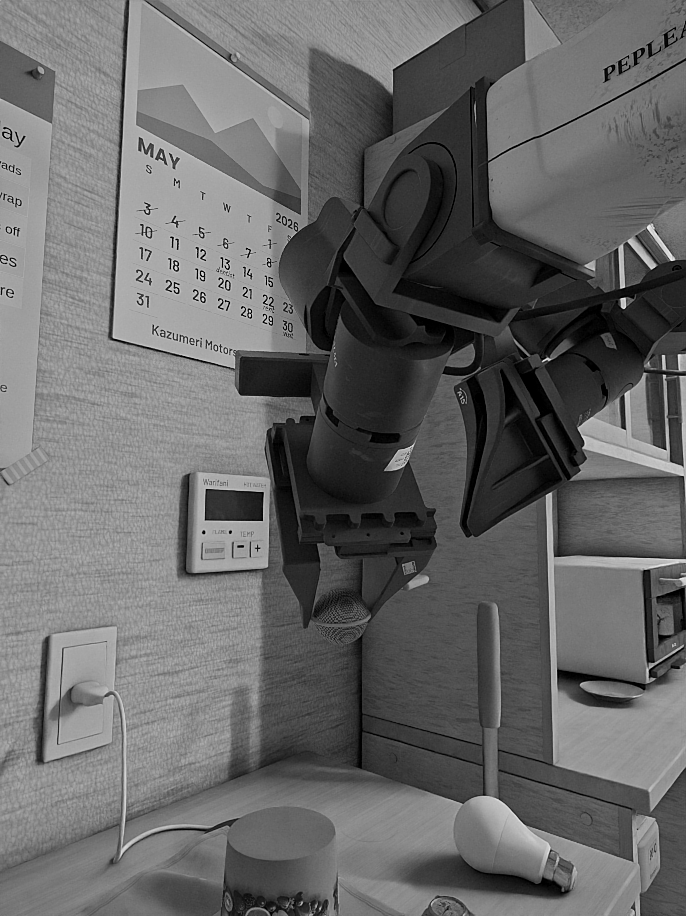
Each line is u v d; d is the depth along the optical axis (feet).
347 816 2.121
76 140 2.144
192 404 2.445
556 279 0.848
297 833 1.188
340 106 3.305
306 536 1.090
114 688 2.120
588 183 0.648
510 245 0.739
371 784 2.382
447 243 0.757
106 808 2.071
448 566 2.804
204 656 2.411
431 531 1.161
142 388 2.279
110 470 2.161
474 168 0.728
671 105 0.571
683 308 1.497
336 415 1.016
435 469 2.895
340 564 3.063
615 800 2.261
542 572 2.513
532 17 3.046
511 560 2.608
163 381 2.350
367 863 1.829
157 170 2.375
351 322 0.933
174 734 2.287
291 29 3.043
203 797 2.260
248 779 2.421
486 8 4.744
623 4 0.616
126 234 2.254
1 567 1.870
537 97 0.676
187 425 2.420
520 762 2.506
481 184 0.713
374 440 1.024
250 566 2.544
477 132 0.724
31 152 2.016
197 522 2.357
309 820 1.240
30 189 2.006
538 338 1.661
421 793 2.306
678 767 2.513
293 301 1.116
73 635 1.998
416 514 1.146
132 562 2.202
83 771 2.020
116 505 2.169
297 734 2.765
